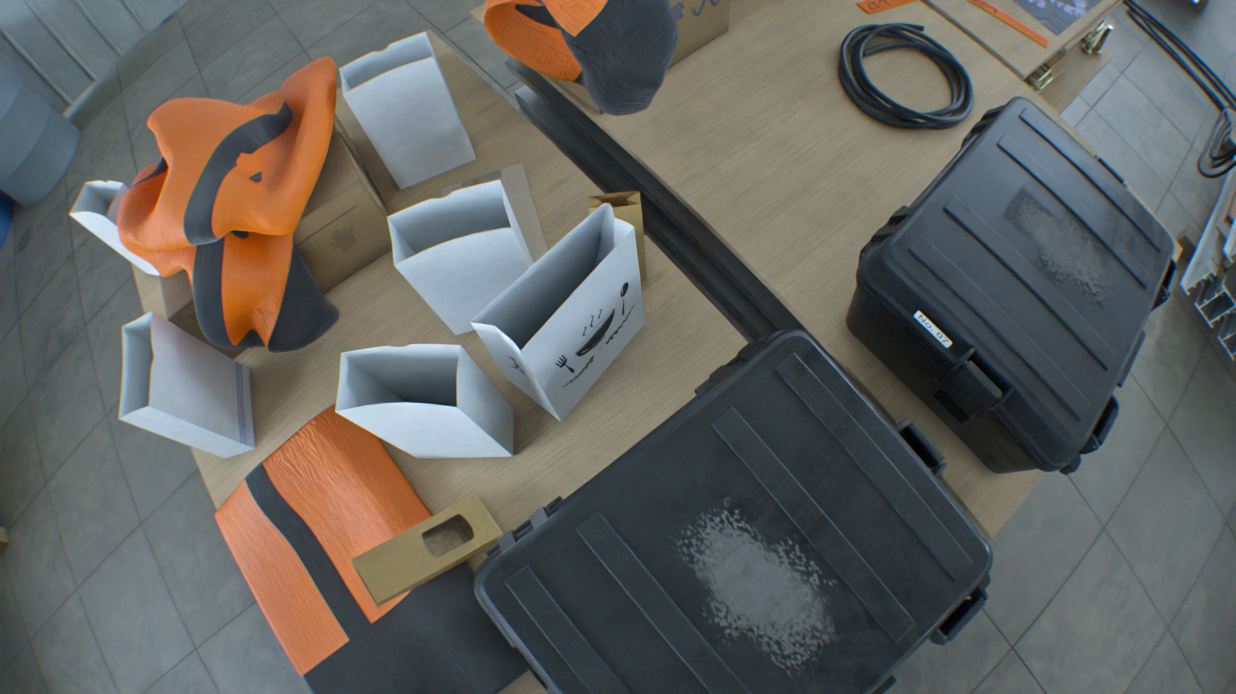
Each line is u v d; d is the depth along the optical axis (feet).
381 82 2.874
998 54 3.753
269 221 2.508
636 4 2.800
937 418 2.952
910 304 2.422
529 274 2.398
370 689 2.714
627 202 2.814
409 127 3.227
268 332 2.774
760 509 2.117
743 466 2.171
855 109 3.615
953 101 3.553
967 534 2.006
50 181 7.728
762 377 2.269
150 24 8.786
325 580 2.909
